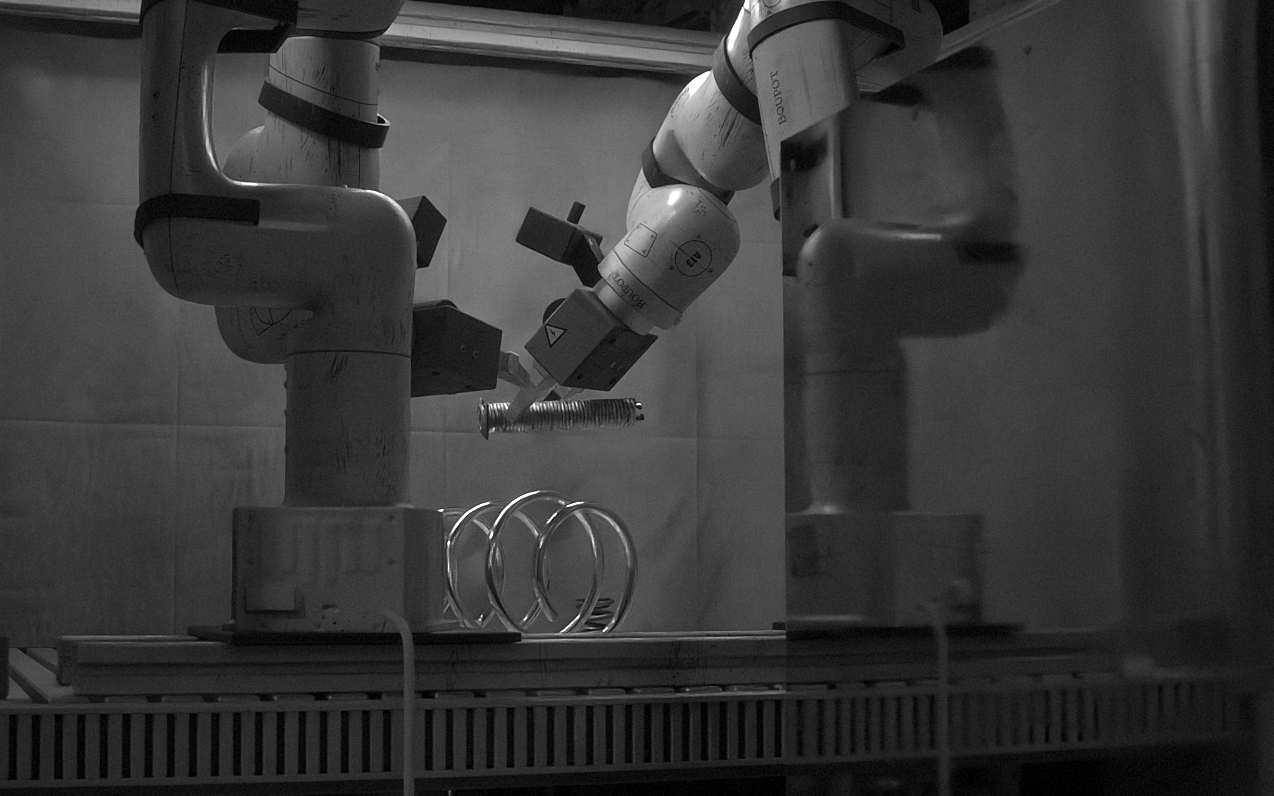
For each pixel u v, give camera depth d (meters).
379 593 1.141
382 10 1.274
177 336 1.885
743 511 2.089
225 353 1.898
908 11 1.395
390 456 1.202
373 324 1.200
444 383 1.444
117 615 1.849
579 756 1.145
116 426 1.864
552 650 1.188
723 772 1.220
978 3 3.963
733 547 2.083
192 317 1.891
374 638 1.134
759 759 1.186
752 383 2.103
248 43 1.285
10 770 1.028
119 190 1.881
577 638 1.321
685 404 2.069
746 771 1.226
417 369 1.412
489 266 2.005
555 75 2.055
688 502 2.061
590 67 2.069
